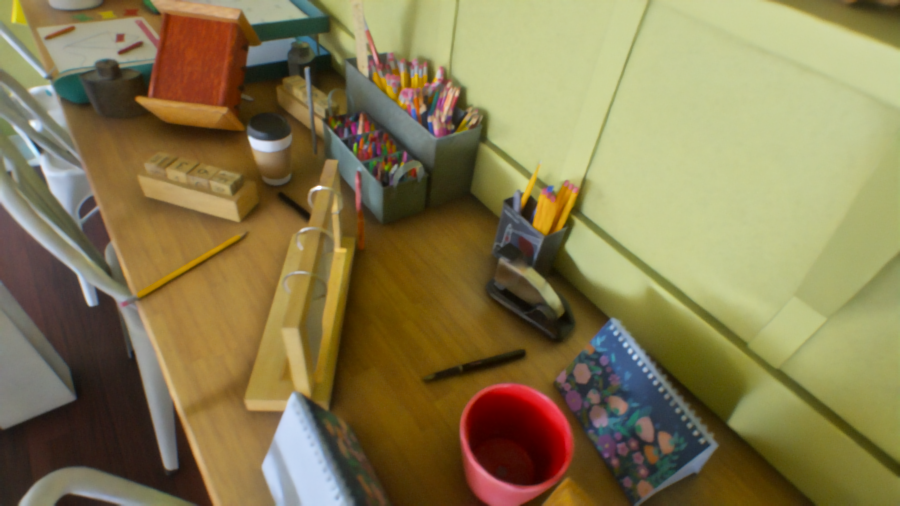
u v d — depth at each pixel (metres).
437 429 0.562
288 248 0.731
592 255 0.697
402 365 0.615
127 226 0.721
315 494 0.426
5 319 1.050
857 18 0.215
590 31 0.592
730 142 0.507
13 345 1.097
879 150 0.412
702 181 0.546
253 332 0.621
